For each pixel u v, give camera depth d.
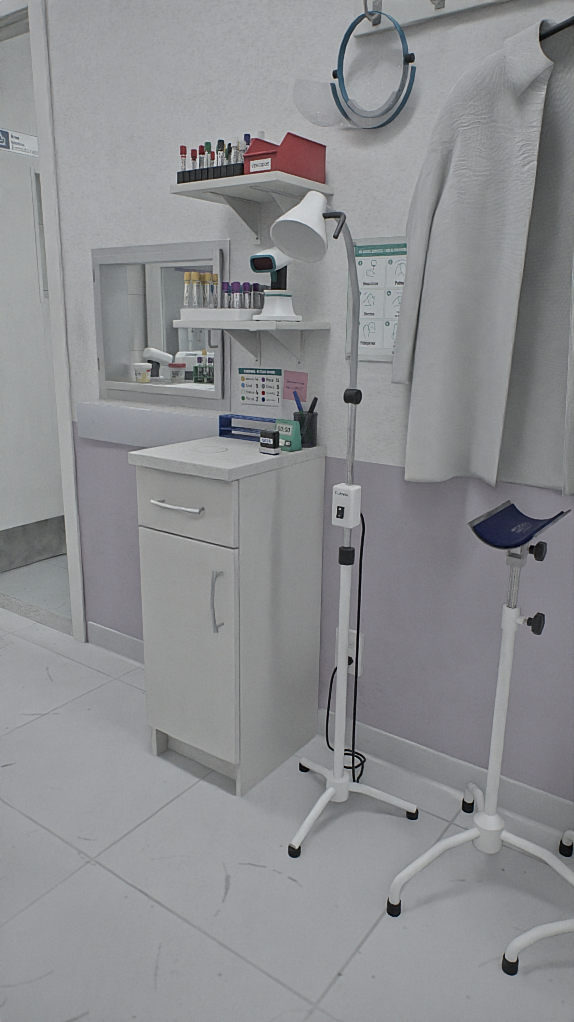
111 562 2.499
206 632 1.739
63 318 2.362
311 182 1.628
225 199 1.737
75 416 2.447
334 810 1.779
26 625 2.825
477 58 1.459
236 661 1.710
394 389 1.724
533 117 1.332
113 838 1.674
